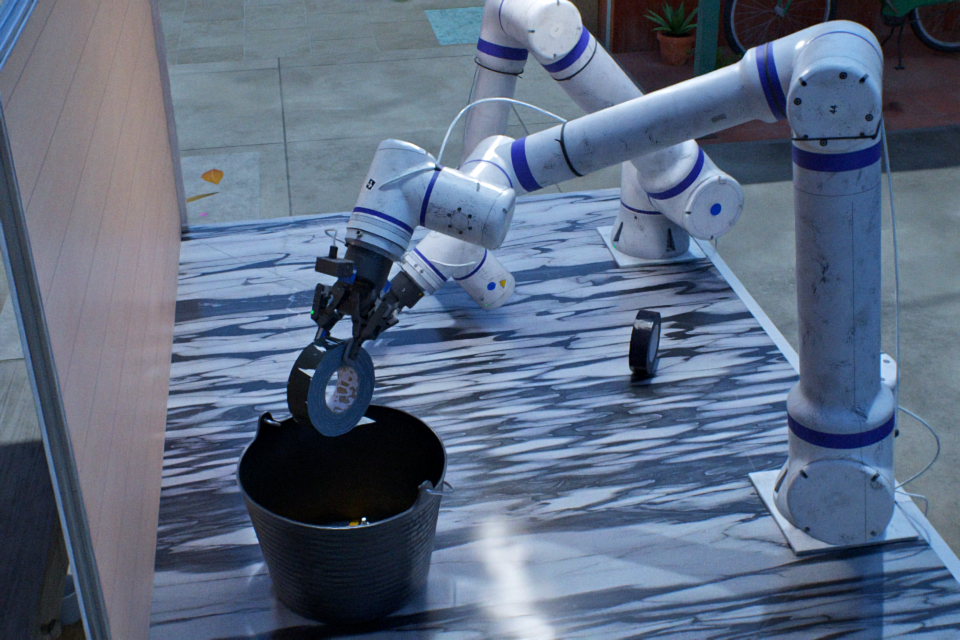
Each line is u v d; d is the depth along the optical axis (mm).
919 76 6791
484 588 2010
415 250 2639
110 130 2047
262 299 2897
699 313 2800
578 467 2295
